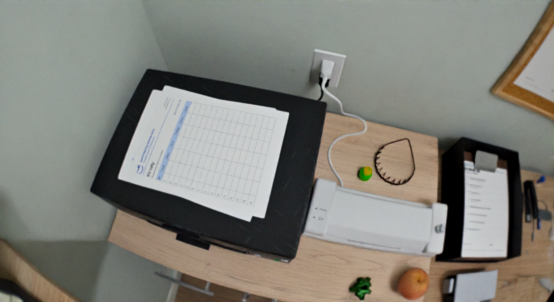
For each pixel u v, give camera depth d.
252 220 0.504
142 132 0.585
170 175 0.540
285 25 0.604
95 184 0.528
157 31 0.708
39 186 0.405
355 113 0.816
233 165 0.551
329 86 0.745
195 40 0.711
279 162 0.556
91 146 0.562
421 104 0.699
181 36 0.708
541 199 0.700
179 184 0.532
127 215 0.665
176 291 1.245
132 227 0.651
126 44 0.613
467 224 0.626
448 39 0.499
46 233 0.423
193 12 0.626
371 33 0.558
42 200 0.414
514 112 0.590
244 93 0.631
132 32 0.623
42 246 0.407
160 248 0.630
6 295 0.202
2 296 0.194
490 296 0.520
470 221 0.629
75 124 0.497
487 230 0.611
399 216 0.599
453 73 0.571
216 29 0.661
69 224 0.501
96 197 0.602
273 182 0.538
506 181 0.676
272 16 0.590
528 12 0.350
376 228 0.587
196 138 0.577
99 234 0.622
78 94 0.489
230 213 0.508
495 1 0.375
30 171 0.379
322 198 0.623
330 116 0.801
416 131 0.808
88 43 0.481
